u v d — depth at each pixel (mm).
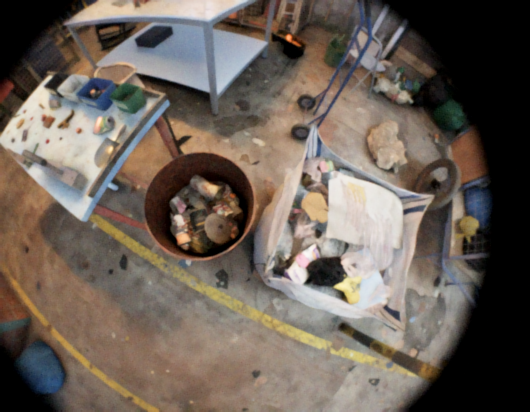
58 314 1187
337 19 1953
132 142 683
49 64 1675
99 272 1292
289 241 842
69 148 683
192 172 1082
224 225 1009
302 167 802
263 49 1683
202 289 1275
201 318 1224
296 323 1211
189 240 967
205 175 1154
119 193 1454
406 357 556
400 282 670
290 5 1930
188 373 1117
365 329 1178
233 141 1571
